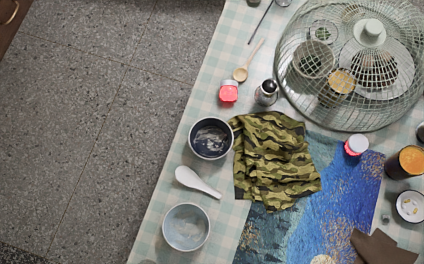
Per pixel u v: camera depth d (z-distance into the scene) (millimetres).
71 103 1934
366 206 1040
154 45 2020
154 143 1874
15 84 1965
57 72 1981
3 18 1869
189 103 1126
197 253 1011
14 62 1999
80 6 2087
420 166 978
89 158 1856
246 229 1026
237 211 1040
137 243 1019
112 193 1809
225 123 1051
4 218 1781
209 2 2088
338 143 1089
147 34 2038
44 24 2059
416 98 1033
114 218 1777
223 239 1020
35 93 1950
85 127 1899
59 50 2016
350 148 1041
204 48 2013
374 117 1110
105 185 1820
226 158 1080
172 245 965
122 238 1753
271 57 1165
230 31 1190
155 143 1874
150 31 2042
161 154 1859
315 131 1100
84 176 1832
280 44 1115
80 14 2074
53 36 2039
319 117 1073
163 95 1942
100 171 1838
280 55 1105
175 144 1092
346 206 1041
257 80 1144
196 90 1137
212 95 1132
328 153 1081
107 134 1888
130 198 1802
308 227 1026
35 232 1763
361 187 1054
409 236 1019
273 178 1038
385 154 1080
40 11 2081
